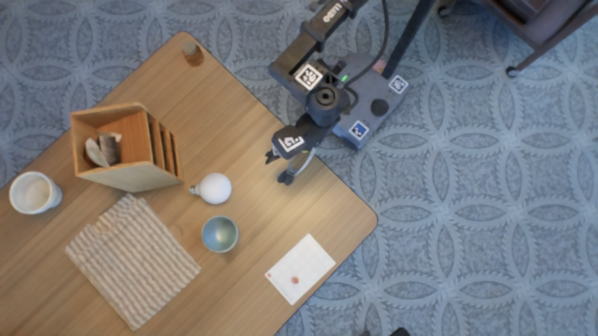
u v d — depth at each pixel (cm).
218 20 198.2
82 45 195.2
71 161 111.3
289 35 197.5
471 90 194.1
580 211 185.3
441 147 189.4
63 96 191.0
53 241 107.8
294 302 106.0
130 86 115.0
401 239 182.2
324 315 176.5
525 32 168.2
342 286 178.6
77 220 108.7
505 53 197.4
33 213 101.5
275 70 66.7
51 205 103.3
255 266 107.4
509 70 191.7
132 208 107.1
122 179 92.0
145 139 86.8
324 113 69.0
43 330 104.1
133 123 88.7
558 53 197.8
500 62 196.6
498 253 181.8
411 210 184.4
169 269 104.7
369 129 173.8
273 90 192.8
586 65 196.9
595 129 191.7
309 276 107.1
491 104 193.1
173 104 114.3
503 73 195.7
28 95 190.8
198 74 115.8
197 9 199.0
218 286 106.4
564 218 184.7
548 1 163.2
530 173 187.9
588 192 186.8
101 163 81.9
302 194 110.7
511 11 171.3
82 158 84.6
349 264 180.2
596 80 195.7
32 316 104.6
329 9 68.7
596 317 177.8
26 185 105.1
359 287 178.6
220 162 111.8
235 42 196.5
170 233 106.5
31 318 104.5
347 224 109.5
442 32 198.8
